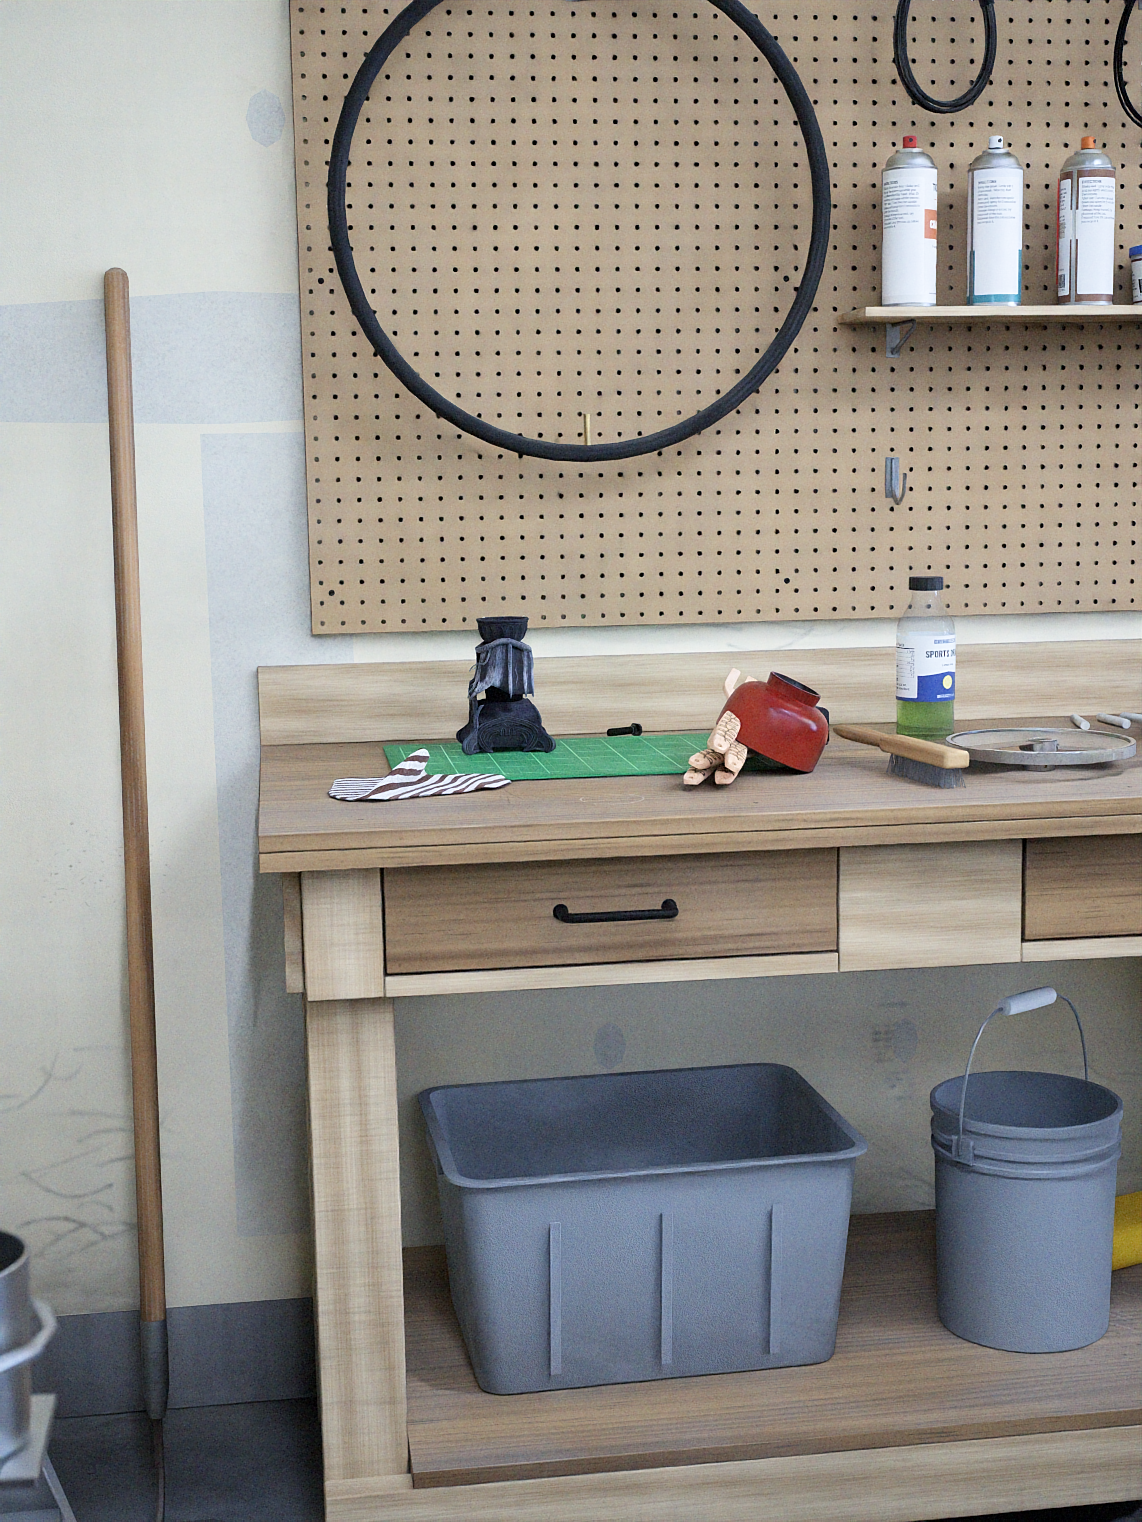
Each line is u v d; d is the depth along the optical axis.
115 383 2.417
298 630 2.539
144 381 2.470
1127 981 2.771
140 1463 2.512
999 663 2.661
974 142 2.555
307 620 2.539
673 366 2.538
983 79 2.488
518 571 2.546
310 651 2.545
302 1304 2.663
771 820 1.988
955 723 2.633
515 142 2.496
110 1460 2.521
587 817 1.976
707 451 2.560
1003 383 2.604
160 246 2.452
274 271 2.475
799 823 1.993
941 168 2.553
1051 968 2.752
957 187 2.560
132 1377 2.643
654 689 2.598
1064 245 2.508
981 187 2.469
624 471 2.548
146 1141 2.383
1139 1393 2.216
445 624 2.541
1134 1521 0.970
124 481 2.413
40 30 2.398
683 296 2.528
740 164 2.516
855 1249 2.637
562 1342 2.233
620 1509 2.109
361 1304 2.077
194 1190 2.620
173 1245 2.626
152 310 2.460
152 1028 2.395
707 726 2.615
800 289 2.488
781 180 2.526
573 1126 2.530
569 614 2.563
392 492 2.509
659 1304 2.244
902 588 2.622
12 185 2.417
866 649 2.632
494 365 2.506
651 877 2.018
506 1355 2.224
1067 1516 2.346
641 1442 2.126
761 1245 2.252
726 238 2.526
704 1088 2.558
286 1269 2.653
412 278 2.477
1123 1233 2.543
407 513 2.515
